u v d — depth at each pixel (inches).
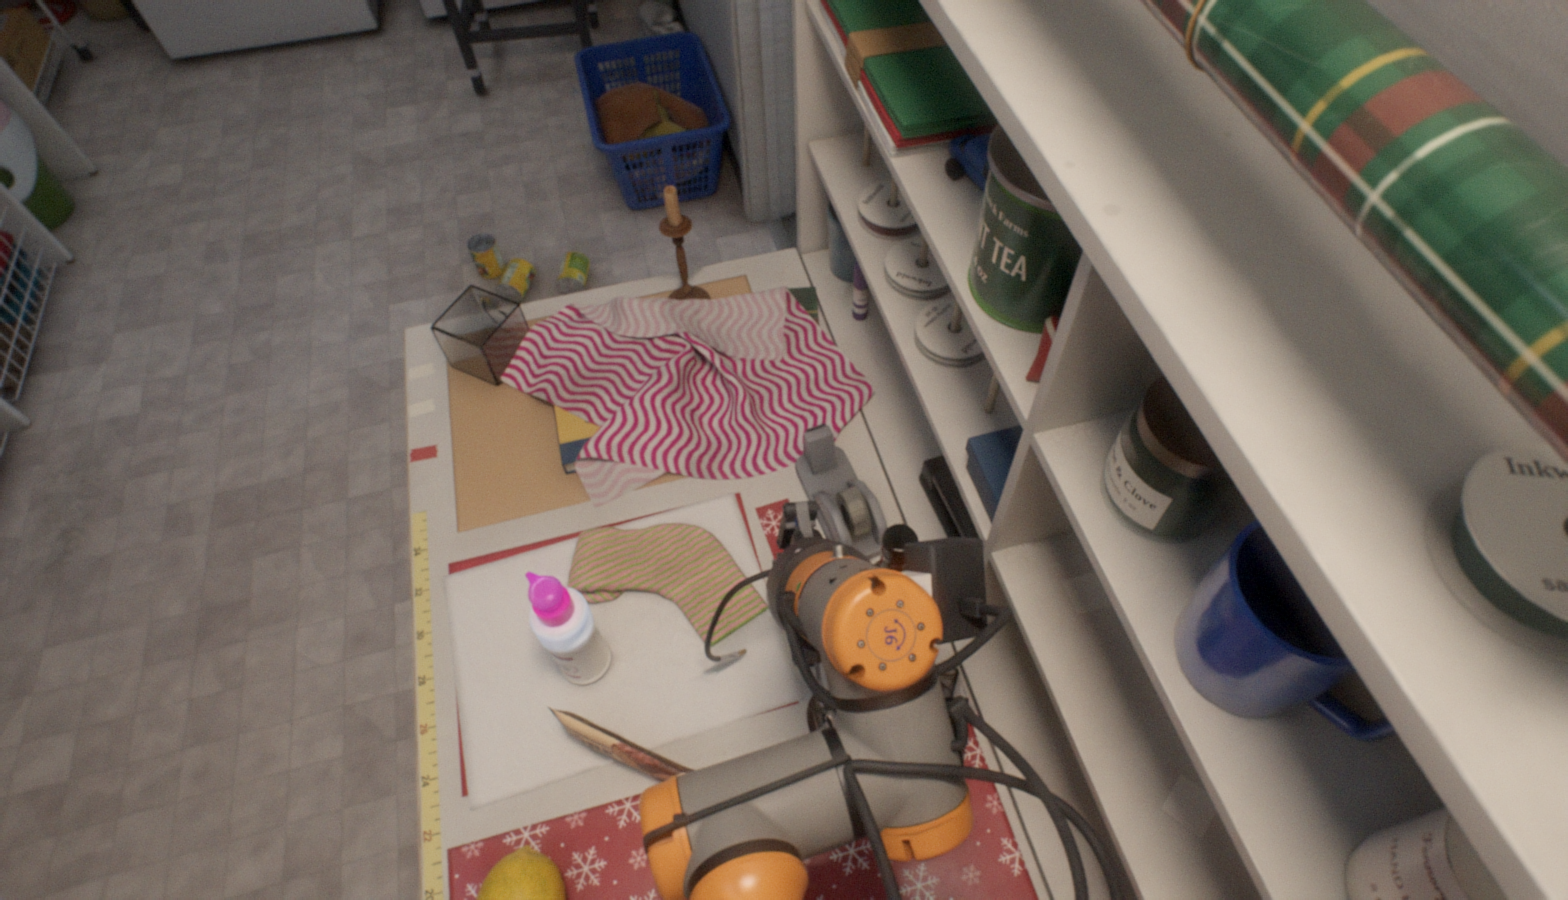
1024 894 30.69
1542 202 10.01
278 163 108.77
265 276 97.80
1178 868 24.50
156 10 114.91
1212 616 18.43
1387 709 12.74
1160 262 17.06
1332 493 14.11
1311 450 14.57
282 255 99.64
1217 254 17.17
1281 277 16.80
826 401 42.53
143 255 99.88
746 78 86.53
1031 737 33.73
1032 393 25.01
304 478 82.77
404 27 125.46
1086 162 18.76
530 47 122.26
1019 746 33.55
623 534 38.27
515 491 40.20
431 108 114.69
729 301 45.98
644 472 40.31
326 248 100.19
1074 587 29.29
